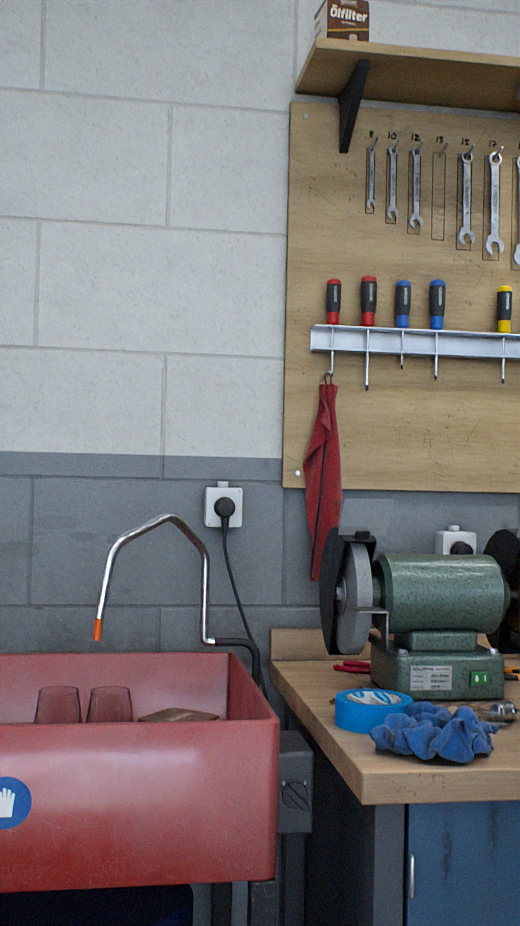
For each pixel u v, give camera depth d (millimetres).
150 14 1791
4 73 1747
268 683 1809
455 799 1115
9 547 1736
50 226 1756
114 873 1213
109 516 1766
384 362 1836
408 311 1805
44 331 1752
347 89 1770
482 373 1867
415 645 1494
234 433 1805
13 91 1749
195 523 1791
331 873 1531
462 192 1866
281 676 1652
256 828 1243
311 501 1769
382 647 1416
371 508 1846
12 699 1678
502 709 1334
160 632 1778
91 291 1766
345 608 1502
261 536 1811
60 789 1204
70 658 1695
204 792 1233
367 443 1828
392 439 1836
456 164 1865
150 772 1222
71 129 1765
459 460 1857
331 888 1528
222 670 1738
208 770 1234
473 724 1179
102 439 1766
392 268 1841
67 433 1756
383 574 1496
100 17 1776
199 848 1231
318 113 1822
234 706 1665
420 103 1864
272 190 1824
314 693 1505
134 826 1218
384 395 1835
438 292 1811
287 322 1806
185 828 1228
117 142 1778
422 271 1851
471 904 1159
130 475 1773
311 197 1817
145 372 1780
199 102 1804
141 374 1779
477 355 1819
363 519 1843
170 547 1783
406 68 1710
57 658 1692
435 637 1499
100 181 1772
